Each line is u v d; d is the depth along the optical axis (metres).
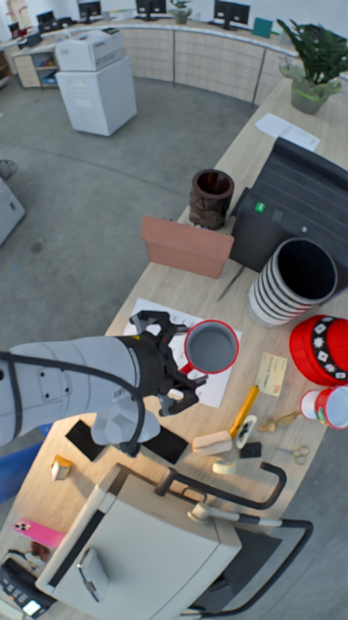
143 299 0.684
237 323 0.666
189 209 0.727
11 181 2.078
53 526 0.481
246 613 0.900
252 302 0.616
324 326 0.523
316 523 1.184
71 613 0.350
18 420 0.137
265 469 0.490
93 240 1.834
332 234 0.538
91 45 1.248
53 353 0.181
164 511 0.393
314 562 1.054
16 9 3.185
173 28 1.739
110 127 2.107
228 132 2.271
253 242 0.595
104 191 1.988
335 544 1.094
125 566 0.313
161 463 0.554
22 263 1.778
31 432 1.399
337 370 0.499
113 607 0.266
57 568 0.293
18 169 2.132
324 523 1.177
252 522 0.436
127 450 0.206
